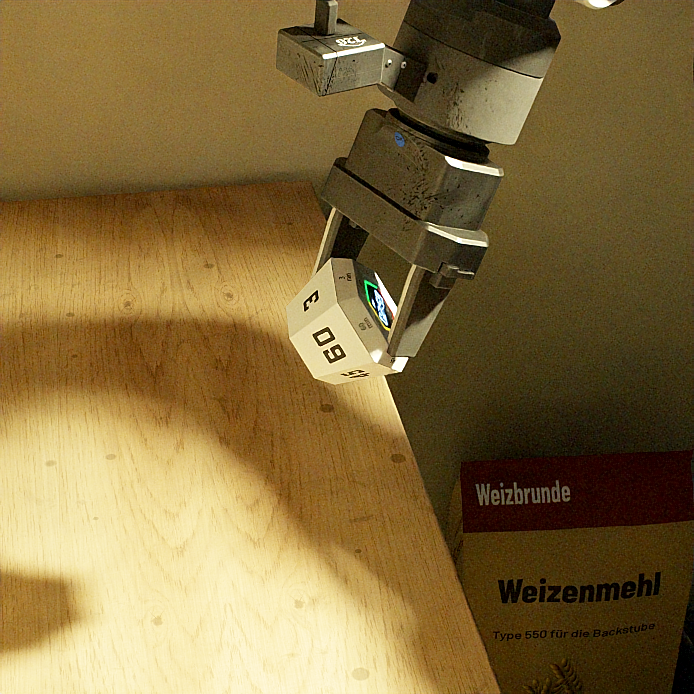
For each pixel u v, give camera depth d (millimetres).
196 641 944
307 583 995
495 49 762
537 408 1843
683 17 1585
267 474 1103
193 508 1066
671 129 1658
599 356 1816
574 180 1671
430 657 933
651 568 1788
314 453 1127
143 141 1545
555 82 1598
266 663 927
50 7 1448
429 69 772
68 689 906
